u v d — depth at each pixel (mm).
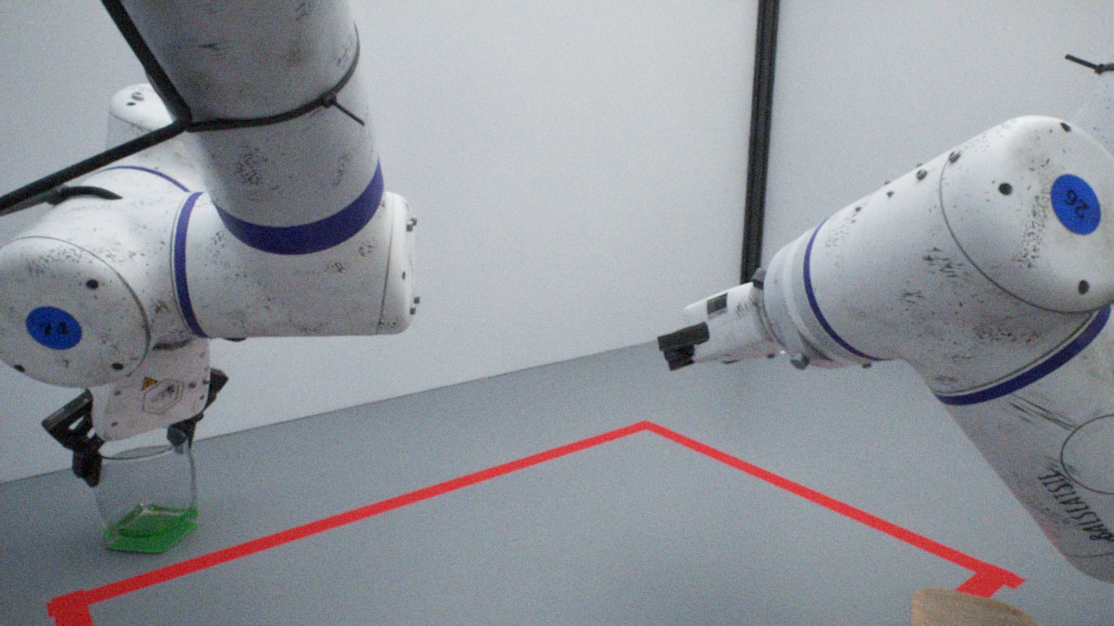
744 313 544
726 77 1480
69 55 833
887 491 870
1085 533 408
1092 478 391
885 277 406
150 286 468
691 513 815
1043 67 1151
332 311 495
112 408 661
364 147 412
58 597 658
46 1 812
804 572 707
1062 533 421
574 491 863
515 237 1244
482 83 1153
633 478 897
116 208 485
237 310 489
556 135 1256
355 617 635
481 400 1155
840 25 1398
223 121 344
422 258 1147
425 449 974
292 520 793
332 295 480
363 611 643
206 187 411
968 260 358
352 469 914
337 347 1090
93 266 439
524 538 762
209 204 493
